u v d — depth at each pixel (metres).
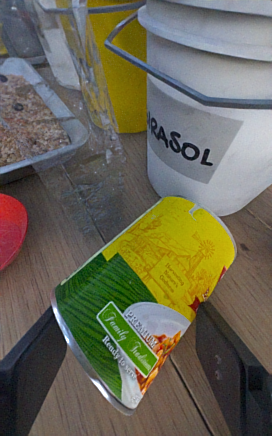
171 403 0.108
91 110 0.267
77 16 0.173
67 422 0.103
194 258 0.090
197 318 0.091
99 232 0.178
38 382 0.065
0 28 0.500
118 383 0.065
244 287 0.148
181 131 0.117
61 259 0.158
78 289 0.081
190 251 0.090
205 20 0.072
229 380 0.062
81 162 0.235
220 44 0.071
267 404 0.051
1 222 0.175
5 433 0.052
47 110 0.281
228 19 0.068
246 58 0.073
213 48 0.072
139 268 0.083
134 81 0.211
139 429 0.102
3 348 0.121
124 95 0.224
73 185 0.212
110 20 0.167
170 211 0.107
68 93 0.357
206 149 0.114
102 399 0.108
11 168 0.176
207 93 0.090
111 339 0.068
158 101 0.120
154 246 0.090
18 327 0.128
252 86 0.079
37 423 0.103
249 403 0.054
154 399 0.109
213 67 0.081
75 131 0.233
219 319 0.077
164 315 0.077
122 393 0.066
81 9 0.150
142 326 0.073
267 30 0.065
